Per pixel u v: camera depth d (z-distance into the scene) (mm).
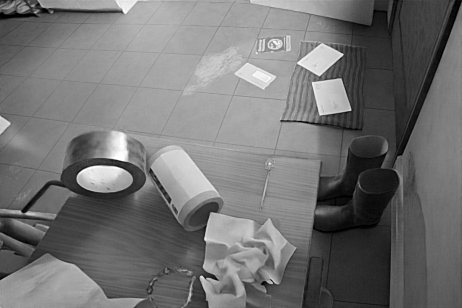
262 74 1678
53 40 1920
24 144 1364
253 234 415
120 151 381
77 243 389
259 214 437
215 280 362
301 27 1953
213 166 482
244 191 458
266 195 456
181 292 362
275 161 493
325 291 628
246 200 449
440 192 698
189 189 385
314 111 1512
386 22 2001
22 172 1264
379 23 1992
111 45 1865
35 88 1618
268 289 373
